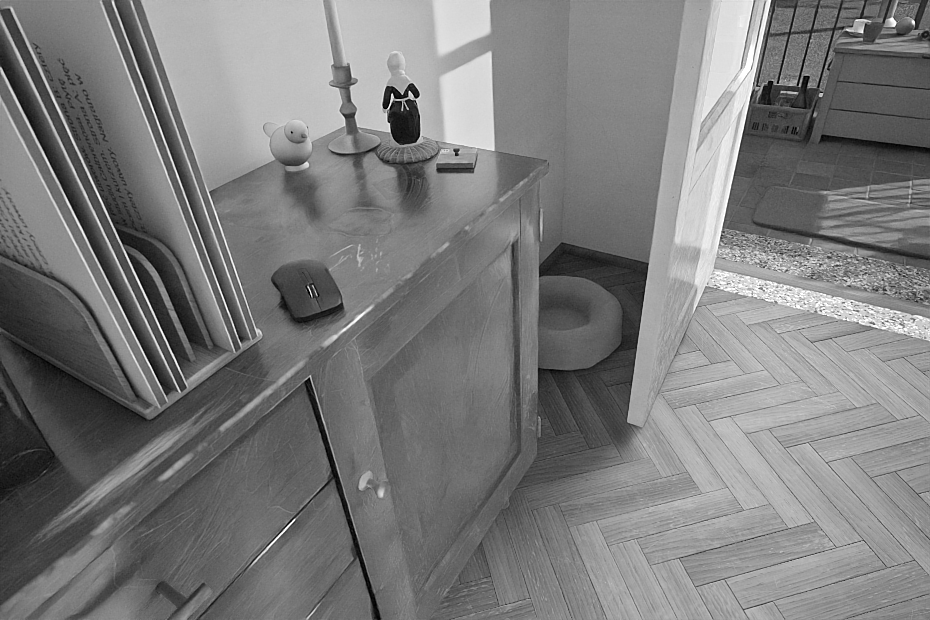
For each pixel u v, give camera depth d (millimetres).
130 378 525
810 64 4069
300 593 708
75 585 451
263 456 589
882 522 1354
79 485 478
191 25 859
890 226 2376
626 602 1241
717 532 1357
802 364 1782
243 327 590
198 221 527
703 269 1941
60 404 555
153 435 517
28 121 410
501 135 1721
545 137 1977
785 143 3127
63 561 426
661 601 1238
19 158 399
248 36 942
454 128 1505
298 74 1045
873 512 1375
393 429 796
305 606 725
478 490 1117
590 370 1813
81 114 493
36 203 425
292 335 620
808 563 1286
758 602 1225
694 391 1718
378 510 813
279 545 652
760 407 1654
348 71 971
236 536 587
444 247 753
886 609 1200
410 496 889
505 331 1022
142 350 497
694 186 1386
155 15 813
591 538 1362
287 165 960
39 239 460
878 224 2394
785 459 1508
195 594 507
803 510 1390
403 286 697
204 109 912
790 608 1212
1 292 562
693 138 1157
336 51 951
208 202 512
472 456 1048
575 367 1774
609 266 2272
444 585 1098
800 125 3083
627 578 1282
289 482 634
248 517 594
